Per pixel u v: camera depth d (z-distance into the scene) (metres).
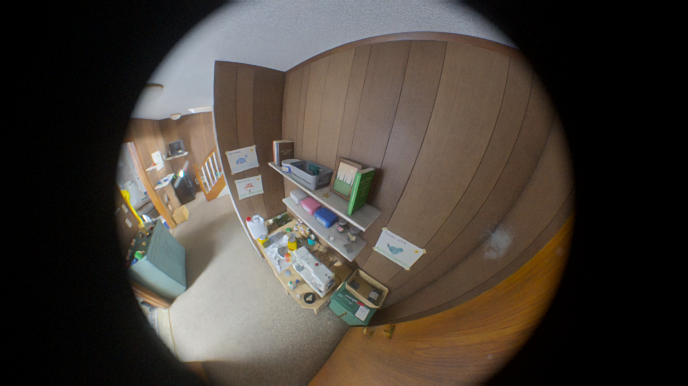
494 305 0.093
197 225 1.560
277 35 0.259
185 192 1.769
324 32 0.279
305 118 0.783
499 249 0.229
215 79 0.366
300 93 0.720
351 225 0.865
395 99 0.404
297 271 0.925
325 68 0.517
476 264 0.315
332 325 1.041
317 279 0.710
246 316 0.844
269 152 1.071
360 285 0.967
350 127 0.596
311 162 0.883
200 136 1.848
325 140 0.740
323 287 0.709
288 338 0.804
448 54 0.186
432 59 0.233
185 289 0.654
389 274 0.791
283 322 0.945
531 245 0.108
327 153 0.770
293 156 1.039
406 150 0.469
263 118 0.846
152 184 0.705
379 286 0.885
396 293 0.813
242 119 0.706
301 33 0.275
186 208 1.747
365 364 0.288
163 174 1.066
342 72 0.476
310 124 0.773
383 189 0.611
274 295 1.193
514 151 0.182
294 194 1.061
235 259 1.402
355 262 1.007
